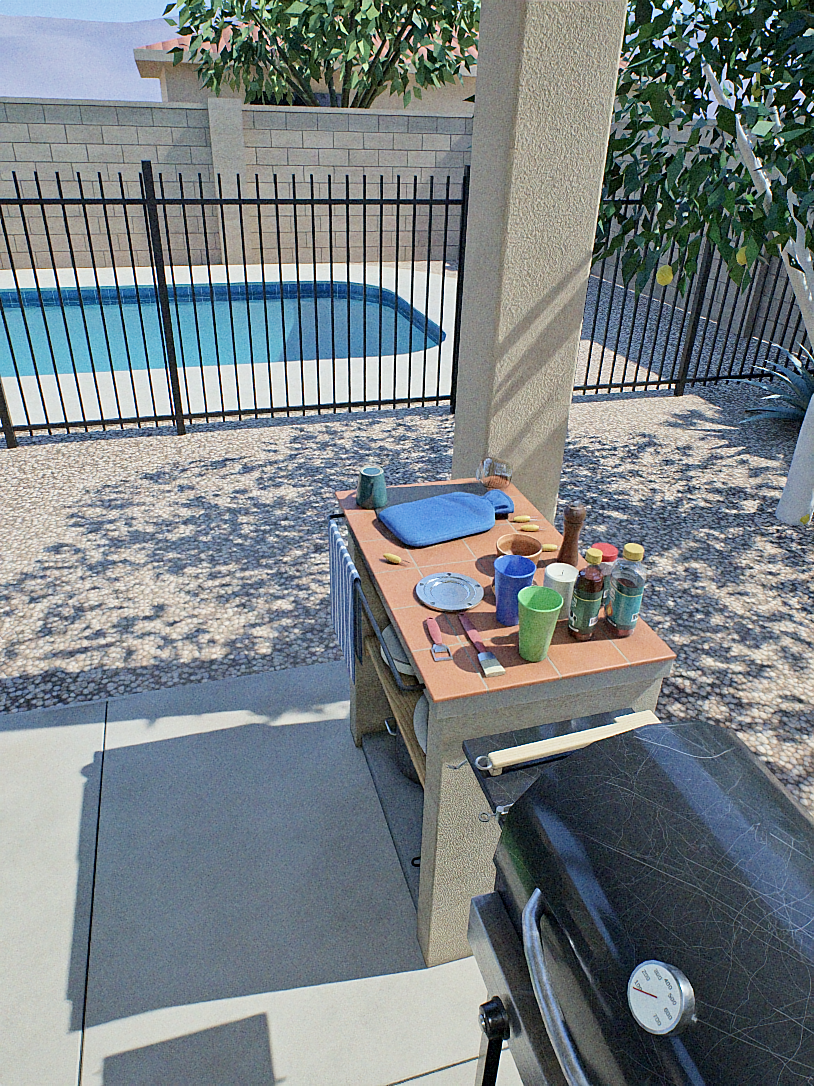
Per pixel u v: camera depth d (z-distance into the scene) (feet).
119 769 7.806
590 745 3.464
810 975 2.517
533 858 3.308
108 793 7.530
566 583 5.124
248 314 15.089
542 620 4.639
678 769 3.285
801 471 12.693
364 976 6.006
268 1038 5.584
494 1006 3.336
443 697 4.542
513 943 3.488
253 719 8.503
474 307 7.279
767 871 2.843
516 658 4.885
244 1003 5.798
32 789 7.547
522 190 6.341
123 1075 5.344
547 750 4.247
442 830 5.259
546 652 4.855
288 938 6.263
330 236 14.814
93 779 7.681
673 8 6.646
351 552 7.038
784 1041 2.378
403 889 6.690
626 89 7.571
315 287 15.207
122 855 6.912
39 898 6.514
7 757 7.906
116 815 7.299
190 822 7.252
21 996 5.796
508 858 3.531
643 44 10.247
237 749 8.097
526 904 3.228
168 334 14.785
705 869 2.878
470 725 4.819
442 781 5.006
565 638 5.089
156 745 8.114
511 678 4.709
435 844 5.323
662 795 3.181
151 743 8.138
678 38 12.188
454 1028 5.682
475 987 5.955
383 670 6.978
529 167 6.265
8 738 8.142
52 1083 5.287
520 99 5.988
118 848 6.976
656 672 5.016
